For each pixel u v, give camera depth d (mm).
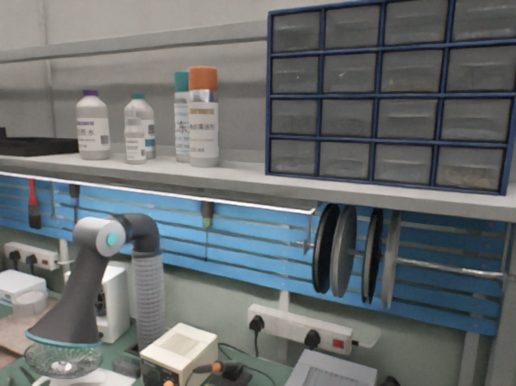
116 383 872
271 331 930
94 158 863
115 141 1156
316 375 737
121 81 1100
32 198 1237
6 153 926
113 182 785
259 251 934
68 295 744
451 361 831
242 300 1055
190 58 981
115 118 1138
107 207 1147
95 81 1146
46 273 1452
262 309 949
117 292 1028
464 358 770
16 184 1335
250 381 890
